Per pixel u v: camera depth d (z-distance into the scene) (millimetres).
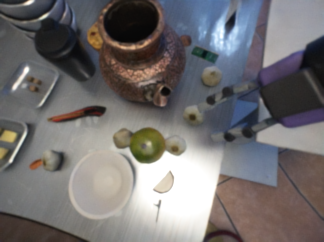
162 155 392
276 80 155
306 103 143
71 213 406
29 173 437
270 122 201
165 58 341
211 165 411
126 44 280
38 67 509
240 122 1055
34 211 413
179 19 528
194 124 418
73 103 479
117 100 473
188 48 499
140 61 328
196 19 523
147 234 383
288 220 1116
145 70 335
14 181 435
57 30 375
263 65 436
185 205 393
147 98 366
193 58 490
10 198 426
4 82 511
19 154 452
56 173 432
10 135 454
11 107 489
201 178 405
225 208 1152
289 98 150
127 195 360
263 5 1547
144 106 462
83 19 554
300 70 142
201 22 519
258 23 1505
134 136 388
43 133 462
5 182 436
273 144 385
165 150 428
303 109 145
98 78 495
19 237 459
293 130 389
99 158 395
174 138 393
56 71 492
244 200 1156
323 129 386
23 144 458
